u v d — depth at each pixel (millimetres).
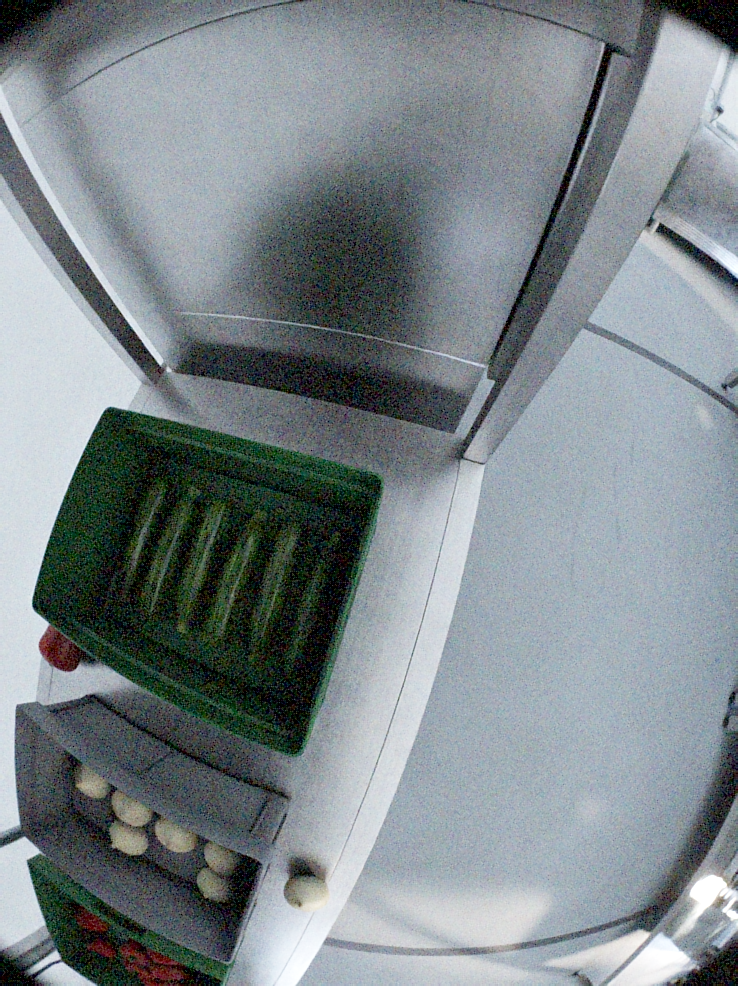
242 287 425
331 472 393
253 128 198
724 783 434
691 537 692
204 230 332
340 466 370
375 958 363
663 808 460
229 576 453
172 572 473
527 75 104
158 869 311
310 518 521
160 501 498
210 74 133
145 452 509
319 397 667
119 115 155
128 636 414
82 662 453
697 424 797
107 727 376
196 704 317
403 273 348
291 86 154
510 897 429
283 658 429
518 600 670
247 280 411
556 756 560
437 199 248
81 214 290
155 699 441
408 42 102
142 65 101
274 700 411
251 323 500
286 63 130
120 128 173
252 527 484
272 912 311
